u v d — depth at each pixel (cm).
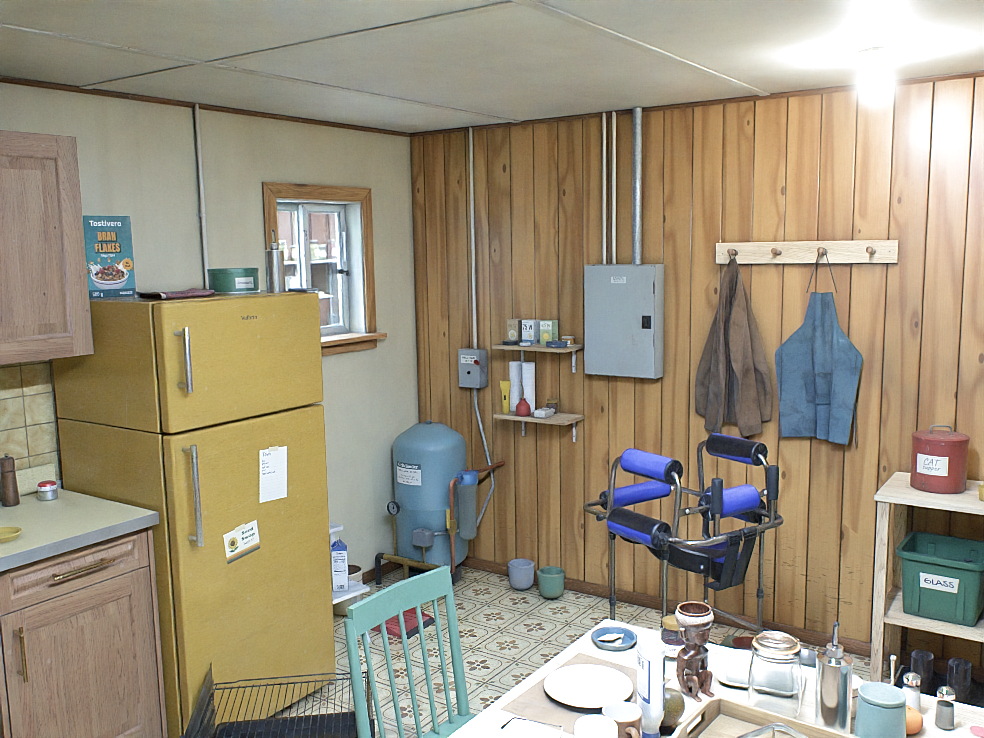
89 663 287.8
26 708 271.4
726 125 392.4
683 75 333.4
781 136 379.9
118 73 309.2
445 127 466.6
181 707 312.8
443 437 465.8
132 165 353.5
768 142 383.2
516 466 477.6
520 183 454.1
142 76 312.2
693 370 415.2
